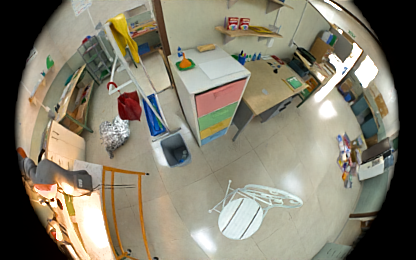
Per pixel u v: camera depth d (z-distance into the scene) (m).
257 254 0.737
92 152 1.283
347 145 1.253
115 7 0.943
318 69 1.177
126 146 1.367
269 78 0.916
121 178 1.170
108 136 1.155
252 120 1.560
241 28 0.598
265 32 0.640
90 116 1.587
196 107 0.628
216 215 1.042
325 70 1.211
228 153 1.361
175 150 1.366
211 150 1.377
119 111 0.760
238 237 0.597
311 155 1.311
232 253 0.785
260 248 0.783
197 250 0.816
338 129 1.512
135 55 0.662
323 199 0.961
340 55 0.960
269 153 1.354
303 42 1.085
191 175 1.245
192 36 0.630
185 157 1.300
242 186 1.188
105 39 1.456
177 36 0.584
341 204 0.786
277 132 1.483
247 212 0.704
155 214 1.013
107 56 1.851
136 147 1.368
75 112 1.244
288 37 0.926
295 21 0.687
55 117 0.733
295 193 1.092
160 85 1.845
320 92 1.968
